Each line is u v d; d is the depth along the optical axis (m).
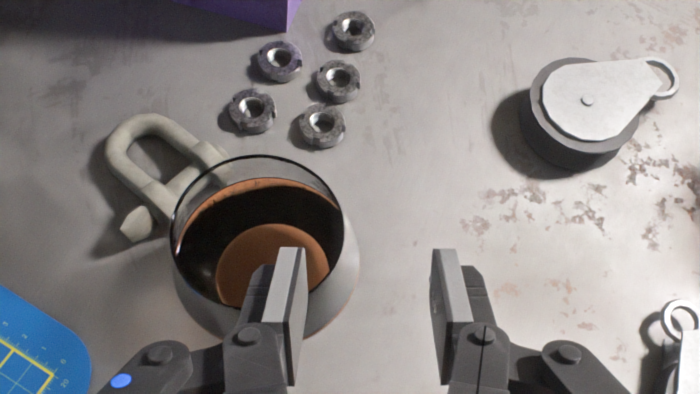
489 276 0.328
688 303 0.321
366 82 0.366
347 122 0.355
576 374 0.123
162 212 0.299
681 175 0.365
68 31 0.358
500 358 0.127
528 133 0.358
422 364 0.307
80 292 0.302
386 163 0.347
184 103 0.348
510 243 0.337
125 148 0.325
